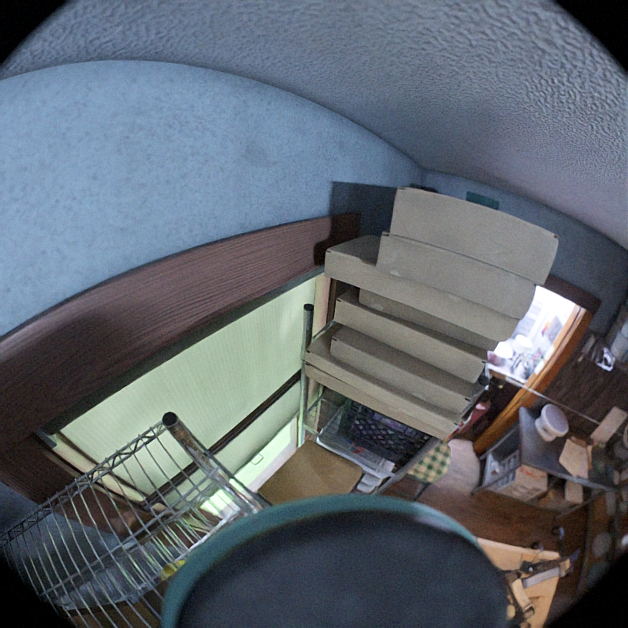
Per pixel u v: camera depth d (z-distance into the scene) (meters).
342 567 0.073
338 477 0.543
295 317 0.694
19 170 0.071
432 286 0.328
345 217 0.593
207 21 0.080
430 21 0.069
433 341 0.388
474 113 0.234
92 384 0.203
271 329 0.618
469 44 0.080
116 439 0.298
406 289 0.385
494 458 1.575
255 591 0.058
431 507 1.442
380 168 0.711
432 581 0.057
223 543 0.099
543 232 0.192
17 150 0.058
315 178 0.460
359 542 0.085
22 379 0.116
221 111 0.231
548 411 1.124
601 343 0.800
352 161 0.551
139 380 0.328
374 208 0.785
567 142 0.149
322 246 0.552
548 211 0.856
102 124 0.125
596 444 0.789
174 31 0.080
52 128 0.080
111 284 0.202
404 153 0.843
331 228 0.555
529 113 0.147
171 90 0.162
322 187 0.493
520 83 0.098
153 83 0.140
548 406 1.163
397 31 0.097
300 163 0.405
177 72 0.151
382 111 0.359
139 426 0.344
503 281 0.258
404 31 0.094
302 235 0.471
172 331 0.298
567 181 0.307
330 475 0.548
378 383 0.435
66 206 0.136
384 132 0.540
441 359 0.389
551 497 0.900
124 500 0.272
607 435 0.732
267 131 0.309
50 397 0.150
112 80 0.100
